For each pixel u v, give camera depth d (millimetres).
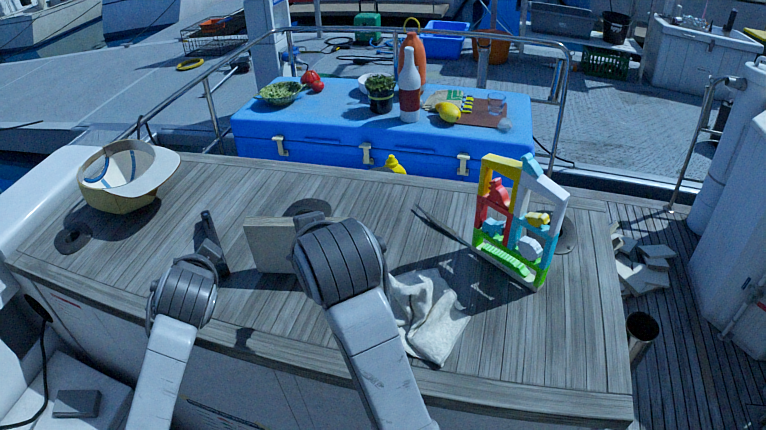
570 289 667
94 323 797
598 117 2921
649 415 1238
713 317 1476
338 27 1982
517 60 3839
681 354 1405
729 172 1656
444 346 591
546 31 3548
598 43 3422
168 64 4370
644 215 2057
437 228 796
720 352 1379
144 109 3410
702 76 3218
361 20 4115
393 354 379
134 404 405
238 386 737
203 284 488
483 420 584
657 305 1604
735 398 1219
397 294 605
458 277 701
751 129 1279
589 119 2894
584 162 2457
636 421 1230
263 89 1835
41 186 919
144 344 762
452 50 3762
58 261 758
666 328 1509
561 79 1885
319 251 362
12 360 835
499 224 668
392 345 379
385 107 1679
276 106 1814
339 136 1675
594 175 2353
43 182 934
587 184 2393
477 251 737
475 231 717
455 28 4153
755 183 1239
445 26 4169
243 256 758
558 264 711
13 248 795
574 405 510
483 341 604
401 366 382
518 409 517
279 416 776
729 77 1464
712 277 1491
